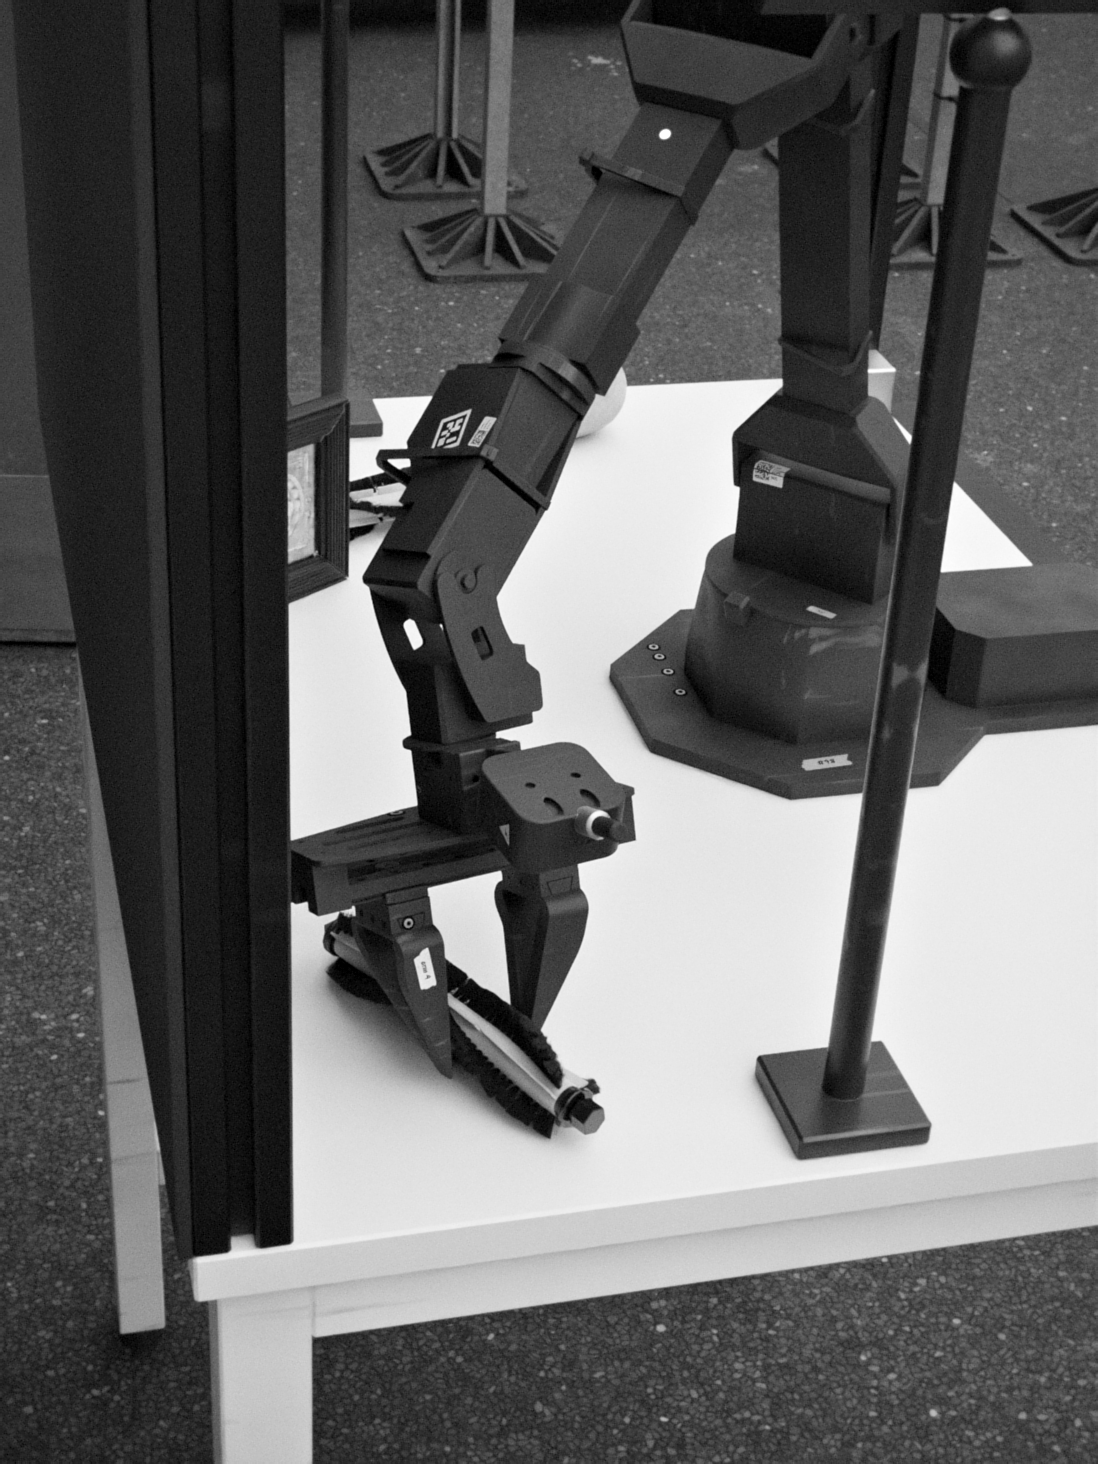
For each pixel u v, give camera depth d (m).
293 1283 0.943
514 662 0.973
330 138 1.540
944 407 0.849
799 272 1.181
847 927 0.971
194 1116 0.888
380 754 1.264
